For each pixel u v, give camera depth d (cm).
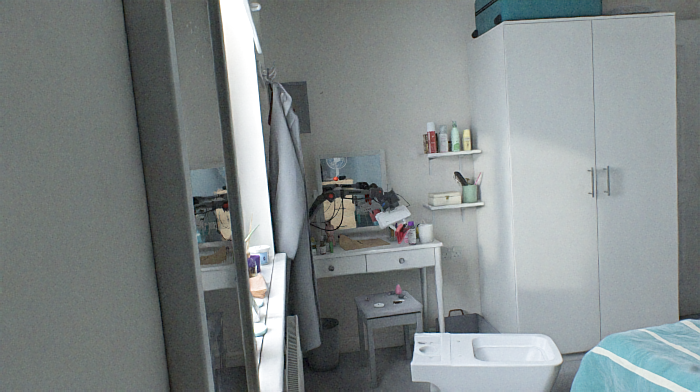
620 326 290.5
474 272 337.7
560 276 282.9
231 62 200.1
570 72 272.2
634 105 278.6
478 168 320.3
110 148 28.5
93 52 27.3
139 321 30.7
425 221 330.2
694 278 343.5
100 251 25.7
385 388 277.5
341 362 315.6
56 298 20.6
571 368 283.3
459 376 211.5
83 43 26.0
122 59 32.2
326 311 327.7
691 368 149.2
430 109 323.5
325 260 280.9
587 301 286.4
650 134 281.4
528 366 205.8
